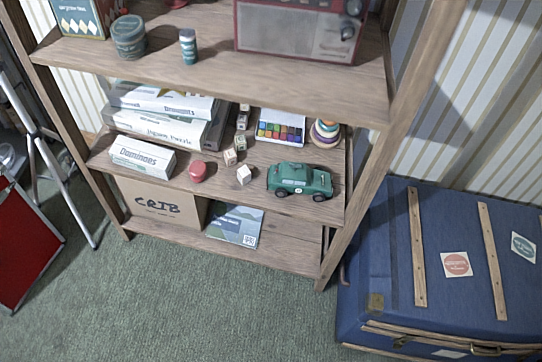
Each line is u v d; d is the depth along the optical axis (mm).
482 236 920
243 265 1274
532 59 792
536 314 772
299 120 1060
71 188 1441
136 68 639
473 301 806
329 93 617
